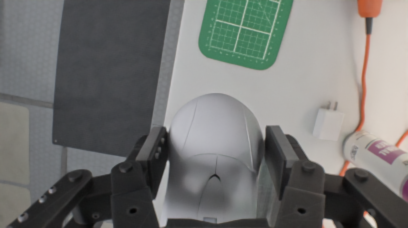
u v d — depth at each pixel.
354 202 0.087
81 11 1.164
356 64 0.413
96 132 1.313
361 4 0.361
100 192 0.093
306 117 0.433
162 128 0.134
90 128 1.306
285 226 0.064
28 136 1.306
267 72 0.411
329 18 0.393
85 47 1.205
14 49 1.193
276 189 0.115
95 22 1.180
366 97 0.428
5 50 1.192
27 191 1.388
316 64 0.411
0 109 1.264
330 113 0.408
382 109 0.434
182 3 1.177
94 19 1.175
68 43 1.198
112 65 1.233
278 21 0.389
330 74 0.416
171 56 1.235
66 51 1.207
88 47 1.207
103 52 1.216
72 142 1.321
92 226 0.095
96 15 1.172
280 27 0.392
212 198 0.117
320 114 0.419
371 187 0.082
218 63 0.404
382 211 0.071
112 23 1.185
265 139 0.139
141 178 0.092
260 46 0.398
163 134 0.133
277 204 0.450
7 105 1.260
